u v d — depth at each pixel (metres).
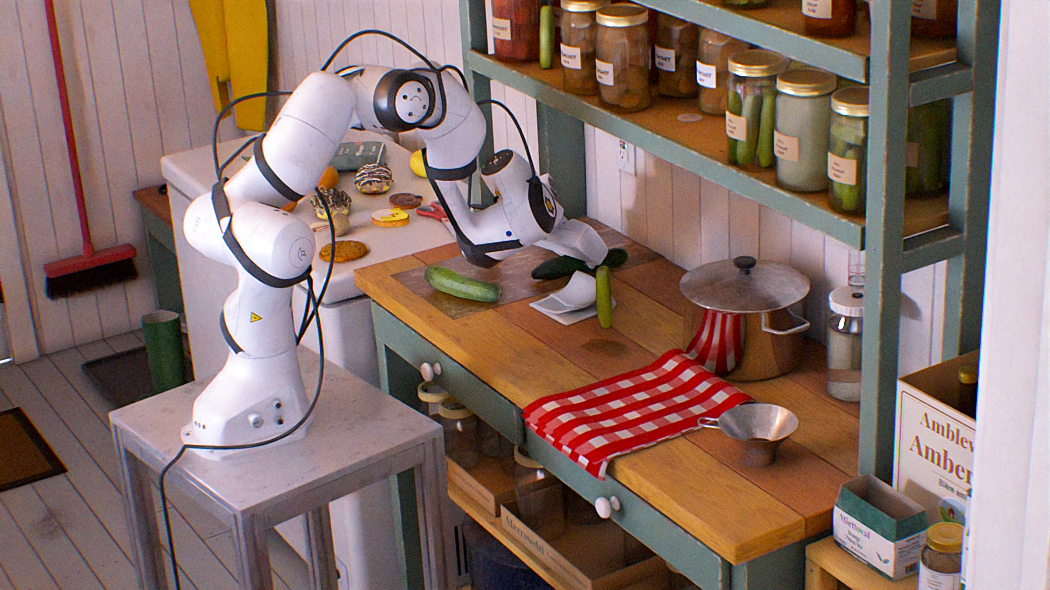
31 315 5.196
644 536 2.783
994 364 1.673
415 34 4.189
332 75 2.876
